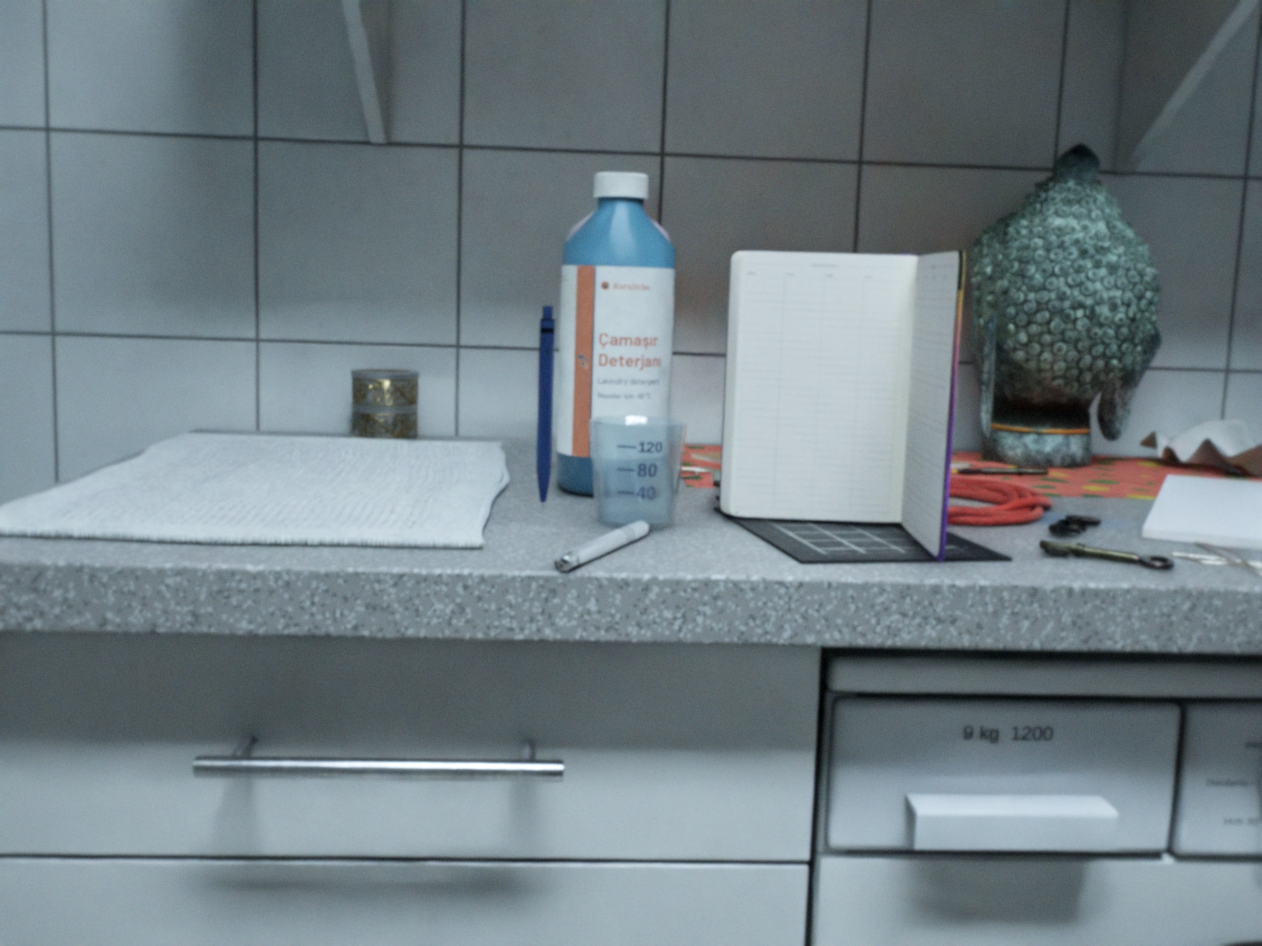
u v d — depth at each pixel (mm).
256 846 748
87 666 728
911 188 1300
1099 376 1151
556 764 708
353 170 1269
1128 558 766
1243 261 1328
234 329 1284
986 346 1160
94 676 729
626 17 1262
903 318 831
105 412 1289
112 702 731
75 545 719
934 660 765
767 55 1274
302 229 1274
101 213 1262
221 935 754
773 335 842
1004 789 773
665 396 955
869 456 844
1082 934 794
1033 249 1140
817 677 751
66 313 1274
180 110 1253
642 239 924
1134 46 1270
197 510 815
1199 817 783
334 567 688
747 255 838
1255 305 1336
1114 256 1128
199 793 741
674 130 1280
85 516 785
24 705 729
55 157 1253
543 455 881
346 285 1284
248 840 747
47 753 733
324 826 748
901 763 768
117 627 685
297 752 741
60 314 1274
